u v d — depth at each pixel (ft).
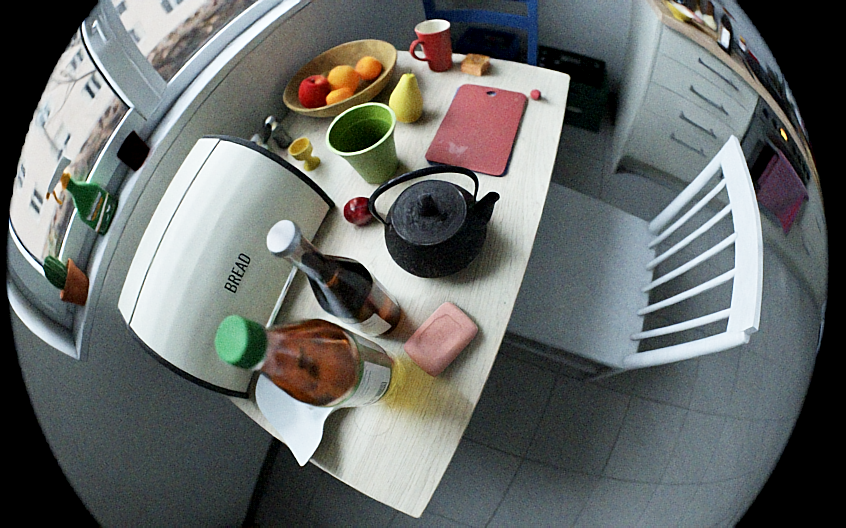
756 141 1.686
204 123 1.724
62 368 0.780
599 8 3.089
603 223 2.430
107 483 0.879
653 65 2.233
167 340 1.181
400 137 1.965
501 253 1.541
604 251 2.343
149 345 1.140
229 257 1.385
